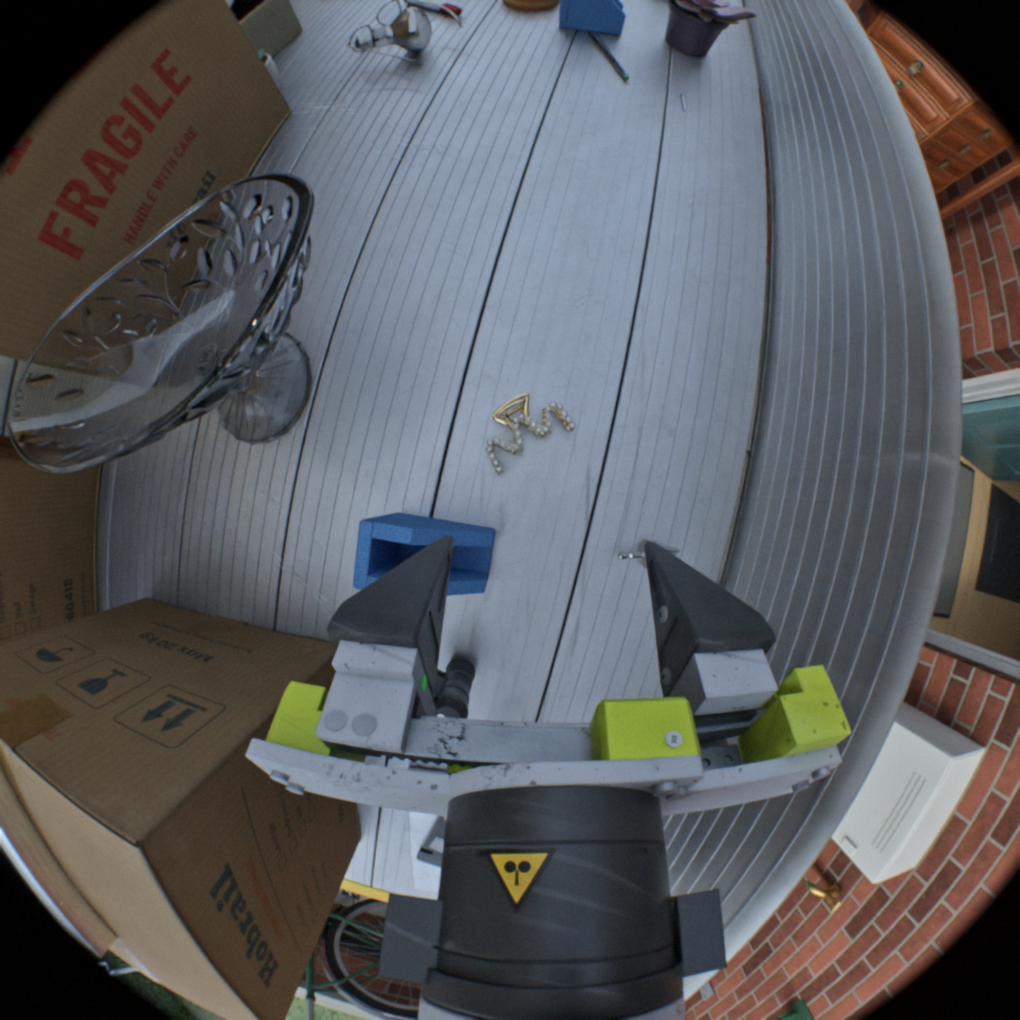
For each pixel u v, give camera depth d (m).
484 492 0.395
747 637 0.101
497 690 0.403
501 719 0.405
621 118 0.375
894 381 0.204
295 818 0.259
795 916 0.793
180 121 0.224
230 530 0.395
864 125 0.188
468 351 0.389
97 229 0.209
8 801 0.085
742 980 0.772
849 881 0.692
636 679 0.405
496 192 0.380
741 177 0.379
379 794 0.086
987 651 0.689
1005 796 0.358
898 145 0.156
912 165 0.151
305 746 0.091
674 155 0.378
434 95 0.373
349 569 0.397
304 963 0.203
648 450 0.394
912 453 0.185
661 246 0.384
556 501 0.396
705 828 0.281
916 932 0.348
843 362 0.262
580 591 0.400
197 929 0.108
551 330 0.388
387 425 0.391
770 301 0.389
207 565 0.395
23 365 0.378
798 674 0.094
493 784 0.074
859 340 0.242
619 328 0.387
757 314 0.388
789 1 0.218
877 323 0.220
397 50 0.363
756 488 0.377
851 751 0.174
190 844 0.133
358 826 0.408
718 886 0.225
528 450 0.393
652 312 0.388
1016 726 0.421
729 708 0.096
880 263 0.209
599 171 0.378
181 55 0.161
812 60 0.229
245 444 0.391
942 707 0.692
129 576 0.396
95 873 0.097
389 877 0.417
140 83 0.145
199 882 0.128
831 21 0.162
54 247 0.170
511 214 0.390
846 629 0.216
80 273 0.214
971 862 0.343
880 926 0.472
